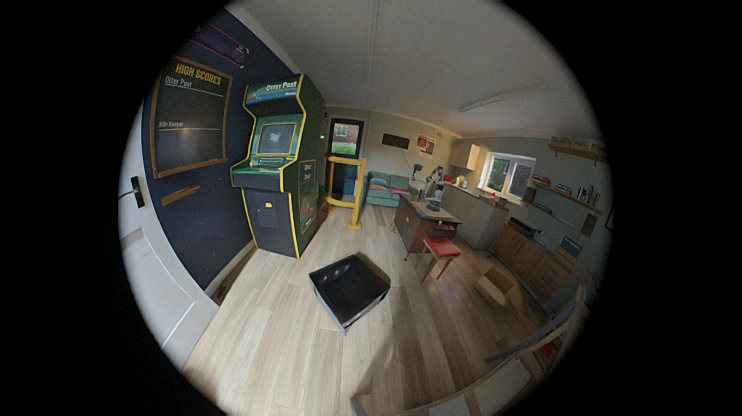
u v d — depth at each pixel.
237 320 0.455
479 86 0.791
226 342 0.274
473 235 1.859
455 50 0.476
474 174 2.467
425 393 0.245
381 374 0.401
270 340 0.453
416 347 0.572
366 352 0.542
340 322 0.592
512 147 1.363
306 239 1.426
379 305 0.913
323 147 2.987
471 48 0.368
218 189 0.658
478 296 0.946
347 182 3.399
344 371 0.404
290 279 0.973
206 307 0.331
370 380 0.362
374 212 2.709
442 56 0.618
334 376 0.363
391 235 1.984
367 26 0.442
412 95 1.640
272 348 0.410
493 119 1.286
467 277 1.232
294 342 0.505
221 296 0.533
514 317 0.563
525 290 0.827
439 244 1.116
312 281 0.829
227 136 0.618
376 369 0.433
